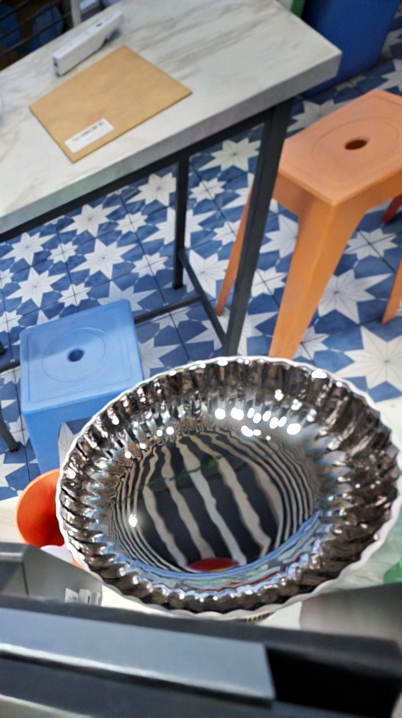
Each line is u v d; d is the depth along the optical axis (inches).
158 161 27.16
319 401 5.71
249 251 33.14
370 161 32.39
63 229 71.58
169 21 30.13
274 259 52.86
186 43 28.10
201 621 2.10
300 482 5.95
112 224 67.32
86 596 4.97
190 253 58.55
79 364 35.07
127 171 26.22
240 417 6.71
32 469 53.61
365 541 4.62
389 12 54.86
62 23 57.15
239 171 61.50
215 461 6.87
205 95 25.00
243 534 6.13
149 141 25.22
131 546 6.81
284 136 26.38
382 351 43.19
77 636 2.16
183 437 7.22
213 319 45.65
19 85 35.09
